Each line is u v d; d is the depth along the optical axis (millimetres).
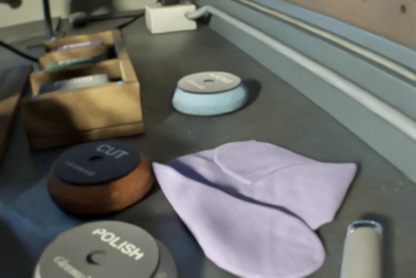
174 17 801
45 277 203
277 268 238
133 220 290
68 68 450
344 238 261
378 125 349
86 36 598
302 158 348
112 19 991
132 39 778
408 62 282
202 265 248
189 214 273
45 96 373
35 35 868
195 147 383
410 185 308
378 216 278
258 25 582
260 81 533
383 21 307
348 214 283
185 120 436
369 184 315
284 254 248
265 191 309
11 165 365
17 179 343
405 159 318
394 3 289
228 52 660
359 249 217
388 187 309
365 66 354
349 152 361
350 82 364
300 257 245
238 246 249
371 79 349
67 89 408
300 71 482
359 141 378
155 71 590
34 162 369
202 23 874
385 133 341
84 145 338
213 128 417
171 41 743
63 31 913
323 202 280
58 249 223
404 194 298
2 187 331
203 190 293
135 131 408
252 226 267
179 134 408
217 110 433
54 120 382
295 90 500
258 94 493
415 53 273
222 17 684
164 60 637
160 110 463
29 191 325
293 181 312
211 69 585
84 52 526
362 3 330
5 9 1028
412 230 260
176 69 593
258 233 263
